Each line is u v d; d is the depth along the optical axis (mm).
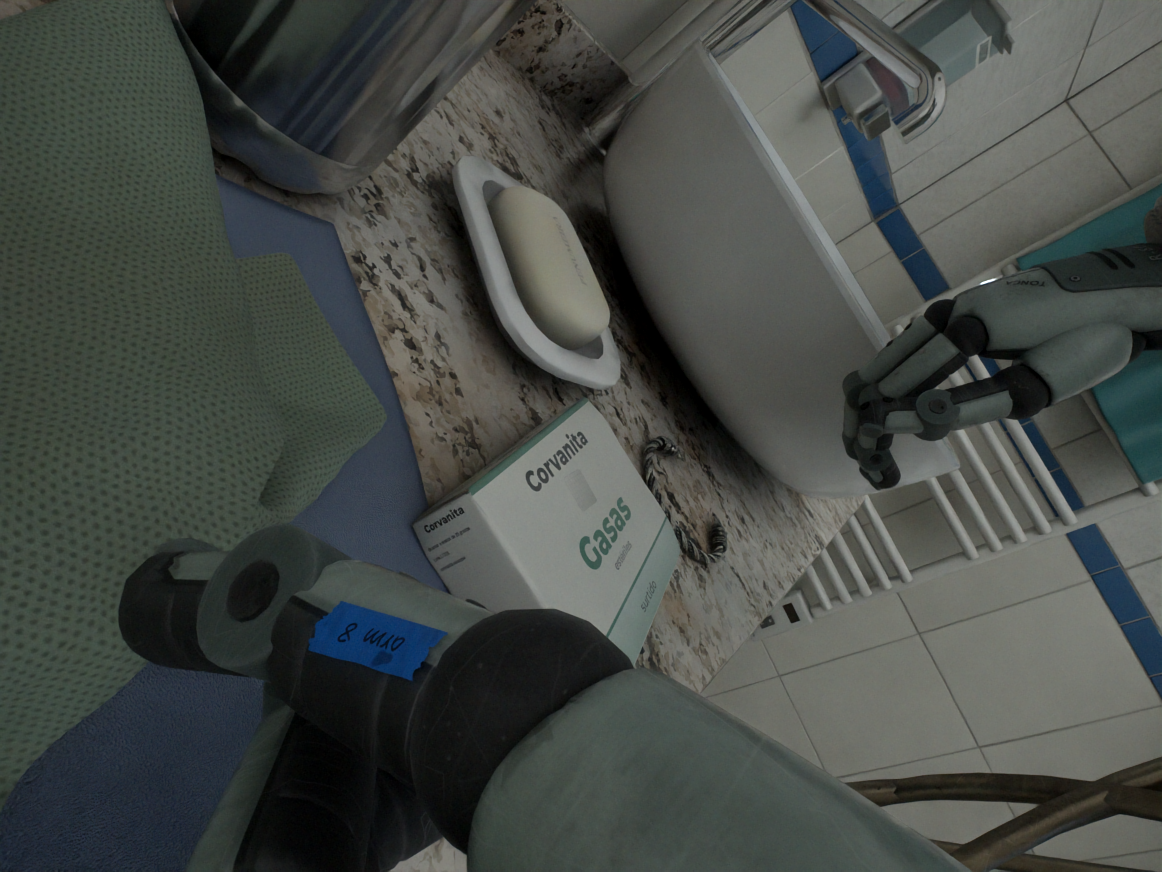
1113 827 1146
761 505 470
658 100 404
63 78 137
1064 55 969
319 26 165
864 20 461
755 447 405
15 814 95
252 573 59
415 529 186
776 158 611
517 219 291
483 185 311
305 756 57
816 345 343
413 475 200
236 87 177
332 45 169
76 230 129
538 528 189
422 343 239
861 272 1354
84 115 138
